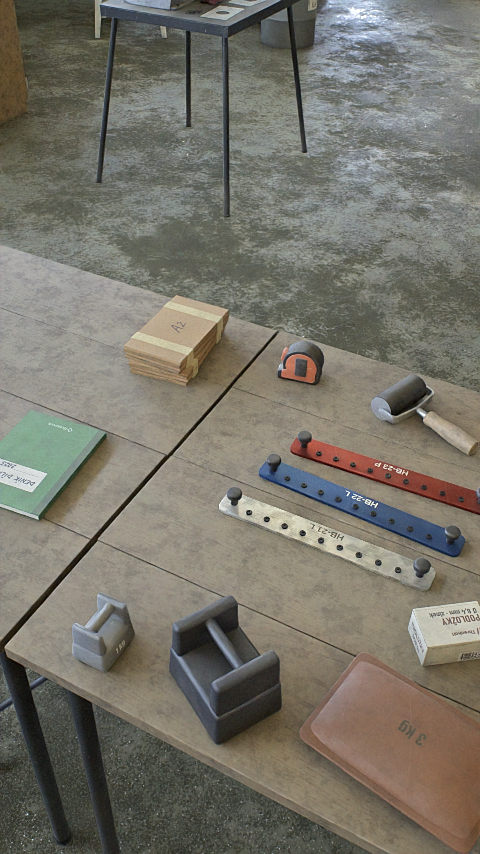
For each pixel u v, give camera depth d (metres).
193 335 1.501
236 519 1.233
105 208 3.789
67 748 1.781
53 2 6.611
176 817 1.672
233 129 4.572
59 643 1.060
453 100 5.005
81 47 5.693
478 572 1.163
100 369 1.514
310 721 0.953
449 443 1.374
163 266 3.389
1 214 3.723
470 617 1.049
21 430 1.361
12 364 1.521
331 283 3.309
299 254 3.489
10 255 1.836
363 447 1.362
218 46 5.772
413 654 1.057
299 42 5.751
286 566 1.165
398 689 0.969
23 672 1.233
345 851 1.627
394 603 1.119
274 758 0.947
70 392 1.460
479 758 0.907
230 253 3.484
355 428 1.399
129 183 4.003
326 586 1.139
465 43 5.942
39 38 5.839
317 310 3.152
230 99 4.944
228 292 3.241
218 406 1.438
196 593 1.126
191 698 0.978
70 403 1.436
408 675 1.033
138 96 4.954
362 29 6.174
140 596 1.120
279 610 1.106
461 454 1.354
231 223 3.697
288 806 0.922
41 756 1.390
